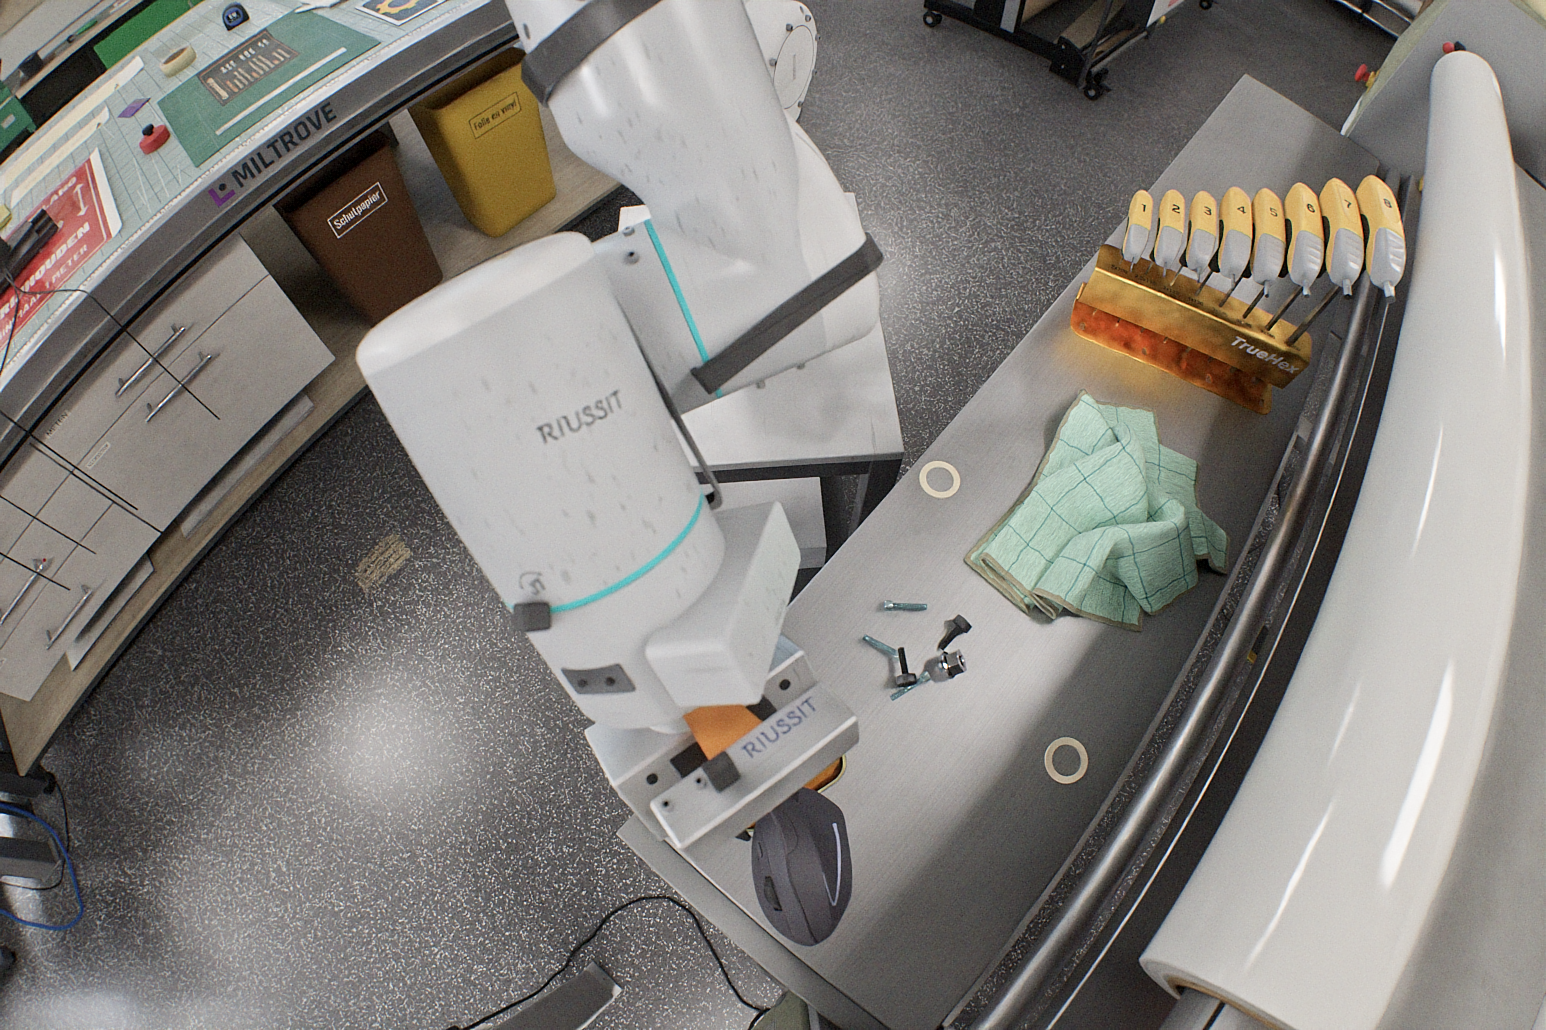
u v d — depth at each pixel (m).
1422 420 0.336
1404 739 0.234
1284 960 0.205
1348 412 1.767
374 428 1.753
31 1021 0.981
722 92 0.260
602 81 0.250
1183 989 0.271
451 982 1.191
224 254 1.083
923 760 0.542
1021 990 0.462
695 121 0.262
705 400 0.344
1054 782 0.531
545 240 0.223
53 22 1.823
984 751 0.544
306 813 1.326
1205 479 0.648
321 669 1.471
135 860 1.236
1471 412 0.311
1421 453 0.321
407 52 1.075
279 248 1.885
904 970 0.473
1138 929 0.471
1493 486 0.282
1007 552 0.600
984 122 2.297
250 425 1.372
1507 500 0.278
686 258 0.298
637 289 0.297
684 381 0.321
